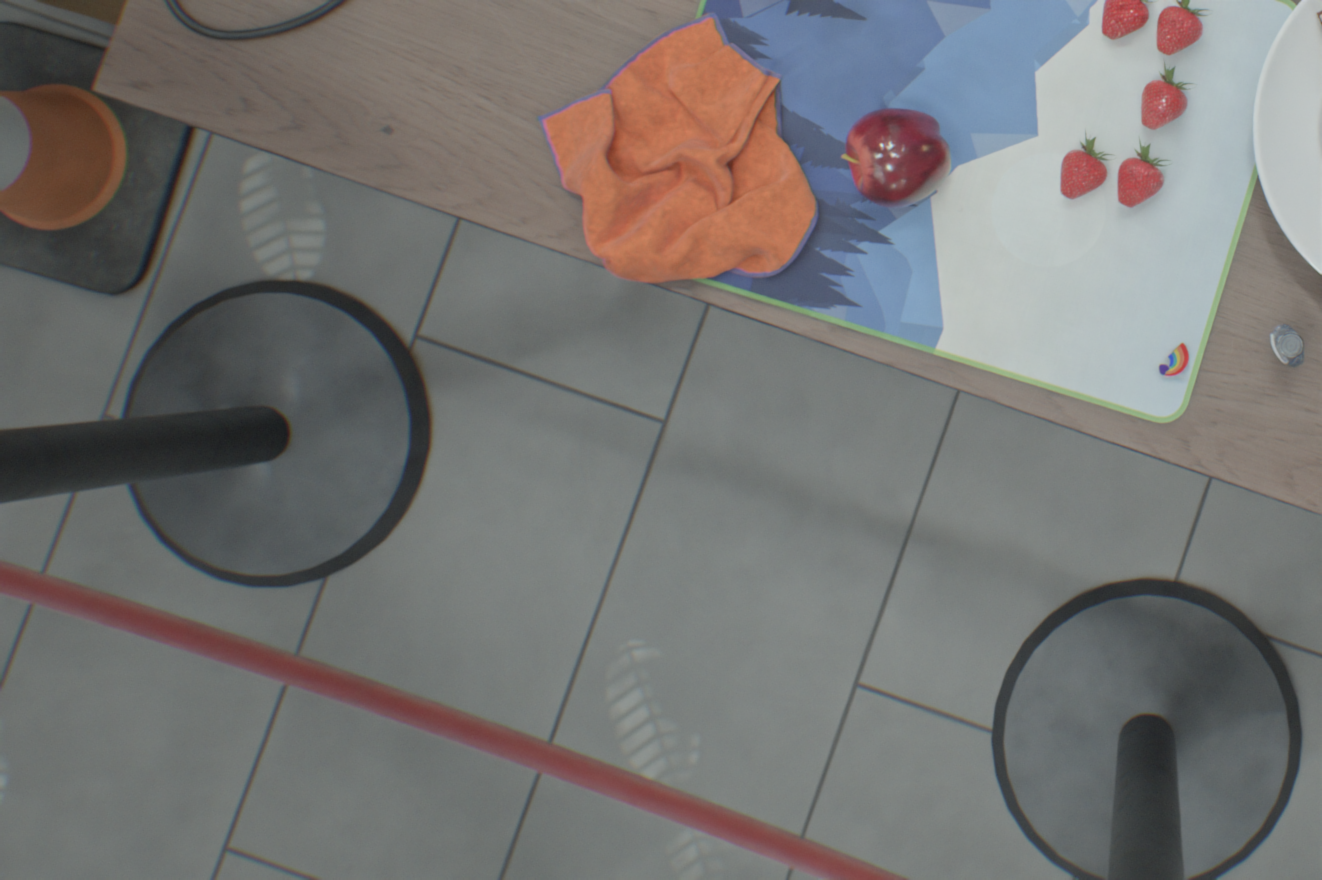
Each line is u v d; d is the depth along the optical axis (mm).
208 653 1577
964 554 2494
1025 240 1761
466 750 2476
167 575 2491
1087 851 2439
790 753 2476
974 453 2504
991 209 1763
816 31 1774
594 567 2493
